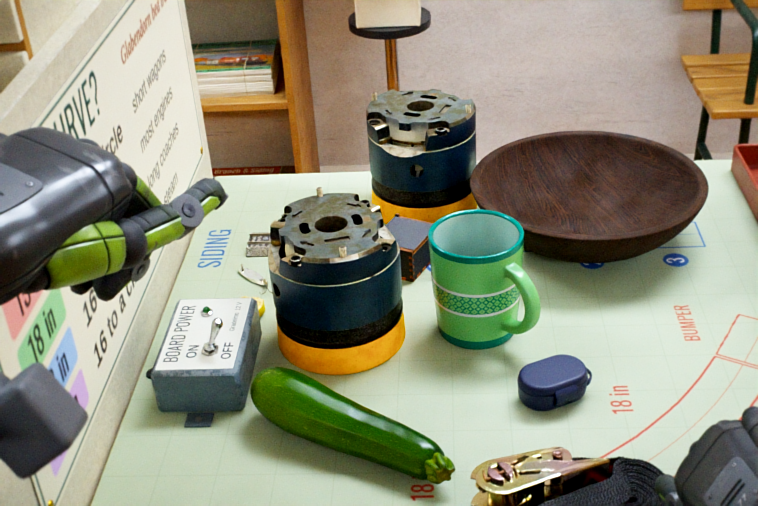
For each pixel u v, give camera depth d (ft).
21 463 1.041
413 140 3.798
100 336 2.957
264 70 8.427
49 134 1.515
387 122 3.826
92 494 2.872
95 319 2.919
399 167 3.812
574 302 3.484
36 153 1.464
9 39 2.610
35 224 1.366
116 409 3.094
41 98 2.590
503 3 9.010
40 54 2.694
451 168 3.822
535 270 3.663
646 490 2.615
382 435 2.813
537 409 3.006
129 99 3.286
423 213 3.892
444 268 3.157
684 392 3.065
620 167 3.995
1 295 1.334
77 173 1.447
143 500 2.819
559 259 3.570
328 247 3.061
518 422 2.996
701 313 3.390
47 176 1.425
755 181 3.879
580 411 3.021
